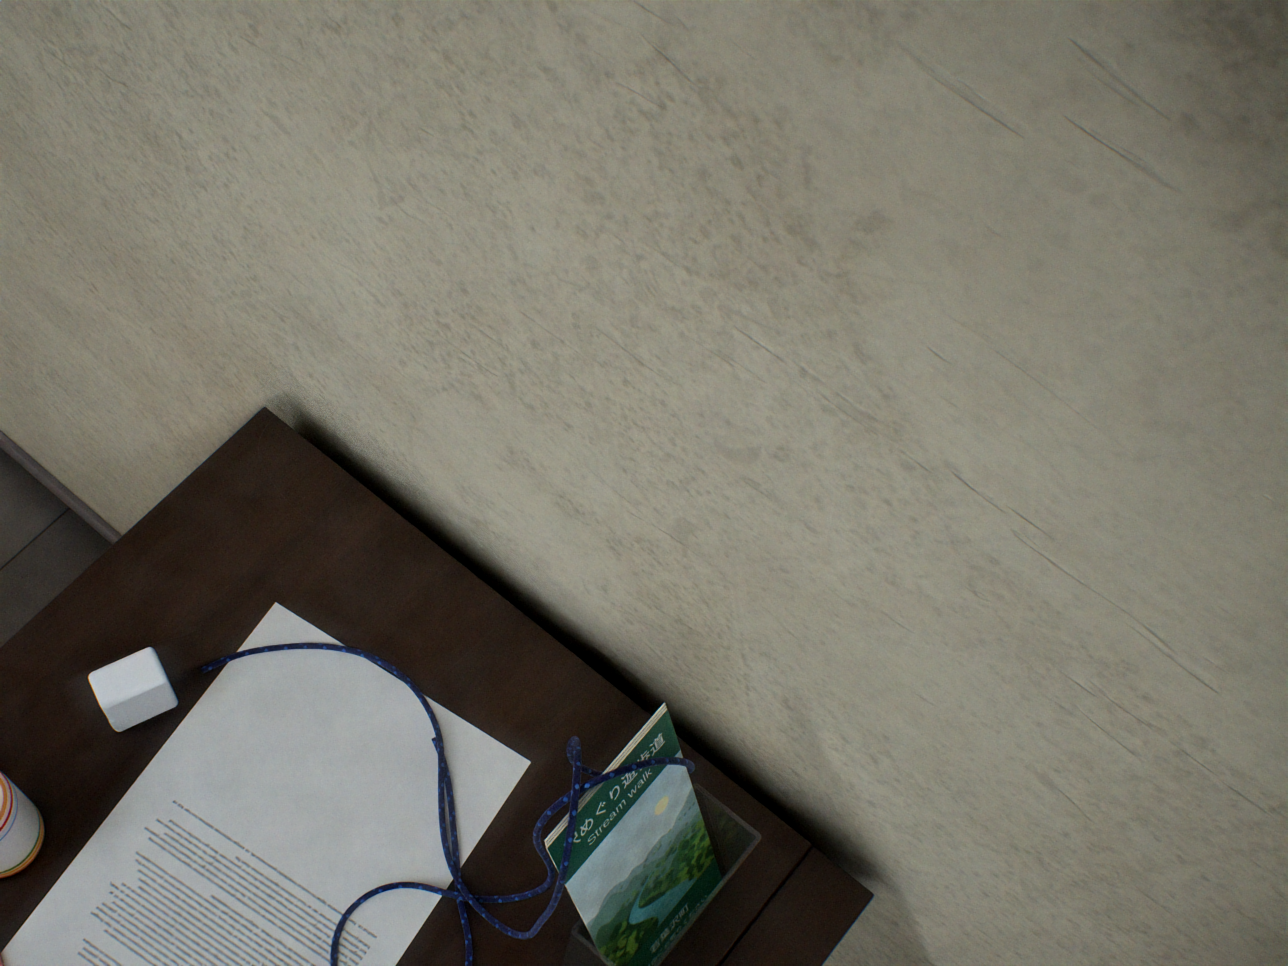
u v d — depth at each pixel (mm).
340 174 784
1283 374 449
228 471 1063
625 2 532
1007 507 592
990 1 425
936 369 561
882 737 822
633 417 754
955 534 631
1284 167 398
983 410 559
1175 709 612
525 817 961
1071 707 666
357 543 1042
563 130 616
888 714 797
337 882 940
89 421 1620
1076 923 823
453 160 694
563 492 881
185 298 1101
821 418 638
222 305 1057
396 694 994
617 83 569
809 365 616
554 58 585
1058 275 483
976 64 444
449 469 982
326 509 1052
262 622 1014
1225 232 426
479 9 595
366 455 1075
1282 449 470
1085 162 443
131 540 1038
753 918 938
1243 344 451
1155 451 511
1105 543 566
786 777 964
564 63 583
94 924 925
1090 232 461
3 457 2081
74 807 956
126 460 1633
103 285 1220
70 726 979
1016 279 498
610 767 768
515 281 736
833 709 840
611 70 566
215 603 1019
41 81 985
